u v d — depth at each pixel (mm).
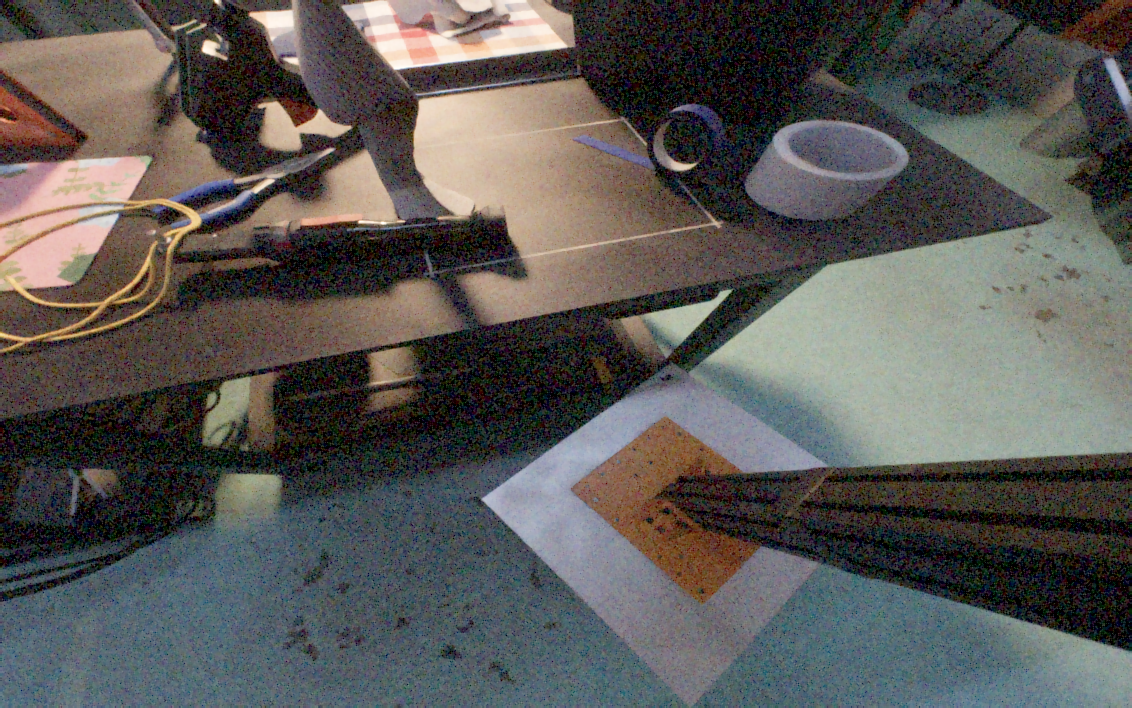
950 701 773
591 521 536
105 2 1216
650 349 972
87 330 260
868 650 816
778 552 514
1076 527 125
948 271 1361
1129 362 1167
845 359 1181
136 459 557
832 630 834
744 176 339
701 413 617
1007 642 821
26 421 568
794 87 388
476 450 1045
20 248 298
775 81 338
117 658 820
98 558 711
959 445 1041
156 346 253
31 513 837
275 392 918
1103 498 120
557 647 823
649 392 637
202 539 937
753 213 314
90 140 377
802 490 258
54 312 268
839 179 268
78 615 860
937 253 1406
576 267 285
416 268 286
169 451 612
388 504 975
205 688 793
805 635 830
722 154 356
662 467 564
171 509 849
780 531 274
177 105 410
